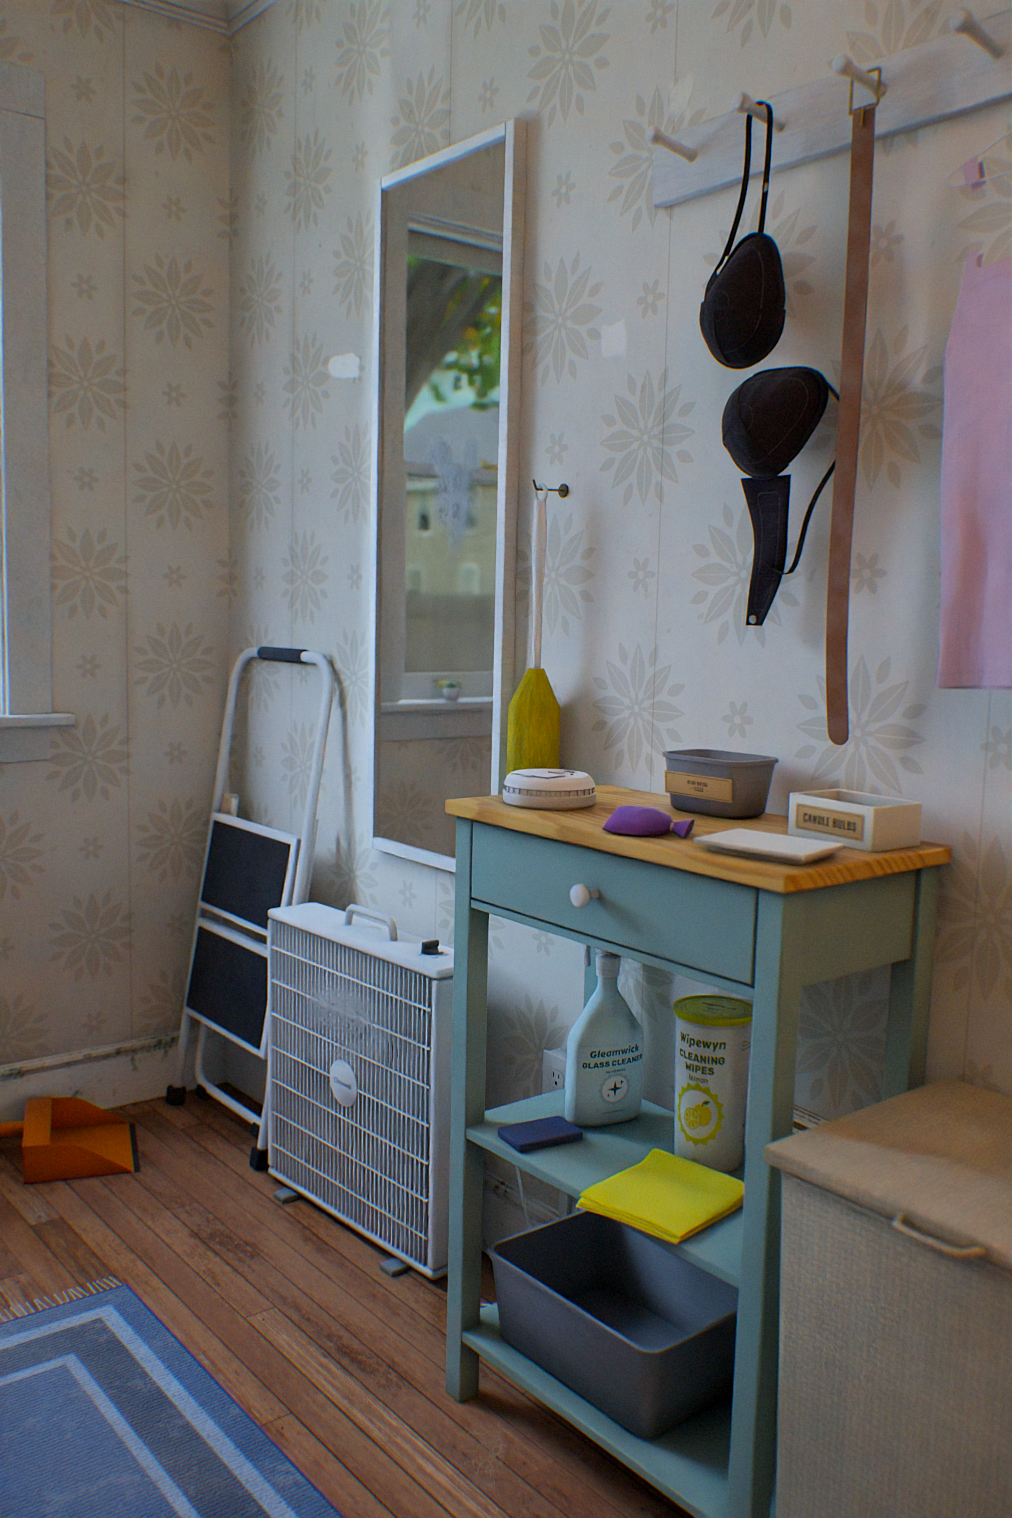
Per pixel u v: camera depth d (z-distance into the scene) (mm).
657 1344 1749
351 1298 2057
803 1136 1271
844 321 1495
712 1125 1606
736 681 1720
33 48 2482
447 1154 2081
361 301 2385
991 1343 1071
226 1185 2447
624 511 1870
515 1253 1783
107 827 2751
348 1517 1555
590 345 1906
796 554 1579
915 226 1468
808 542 1614
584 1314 1591
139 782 2786
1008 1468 1066
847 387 1493
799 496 1621
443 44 2146
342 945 2410
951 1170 1198
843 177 1541
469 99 2099
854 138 1469
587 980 1893
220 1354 1891
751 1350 1352
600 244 1877
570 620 1976
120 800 2763
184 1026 2819
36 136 2487
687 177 1713
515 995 2135
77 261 2582
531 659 2054
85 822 2719
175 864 2860
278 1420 1740
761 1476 1369
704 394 1736
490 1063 2200
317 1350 1909
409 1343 1934
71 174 2555
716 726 1753
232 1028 2618
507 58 2018
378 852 2442
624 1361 1545
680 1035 1622
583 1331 1602
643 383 1825
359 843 2494
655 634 1834
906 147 1471
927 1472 1131
